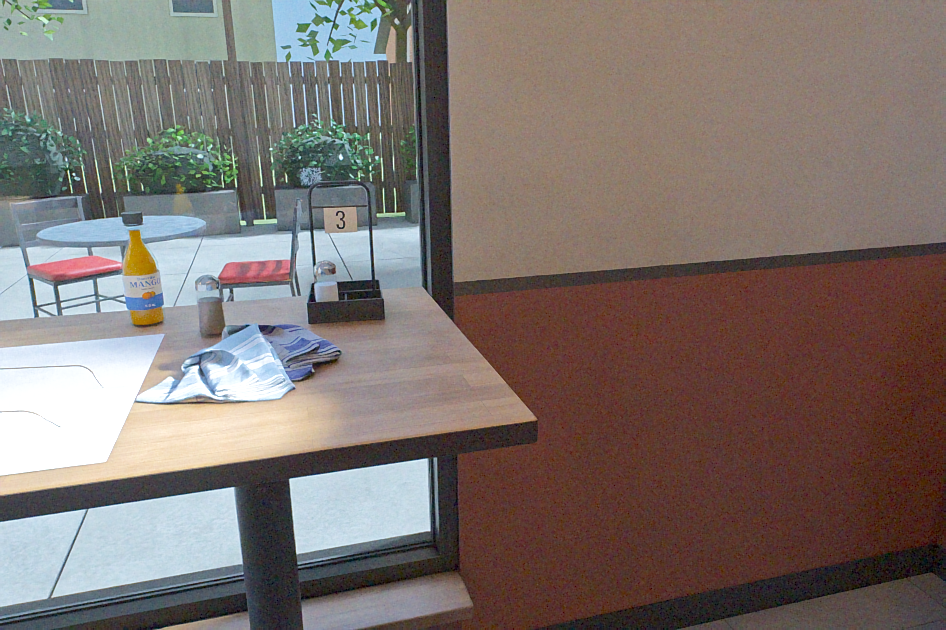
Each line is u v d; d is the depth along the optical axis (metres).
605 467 1.739
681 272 1.649
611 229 1.570
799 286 1.752
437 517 1.683
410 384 0.860
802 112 1.623
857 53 1.621
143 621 1.536
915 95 1.694
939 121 1.733
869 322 1.844
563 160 1.496
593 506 1.761
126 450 0.707
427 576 1.693
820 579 2.045
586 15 1.427
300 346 0.929
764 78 1.573
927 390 1.966
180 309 1.184
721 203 1.629
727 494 1.869
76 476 0.659
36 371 0.916
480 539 1.695
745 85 1.565
